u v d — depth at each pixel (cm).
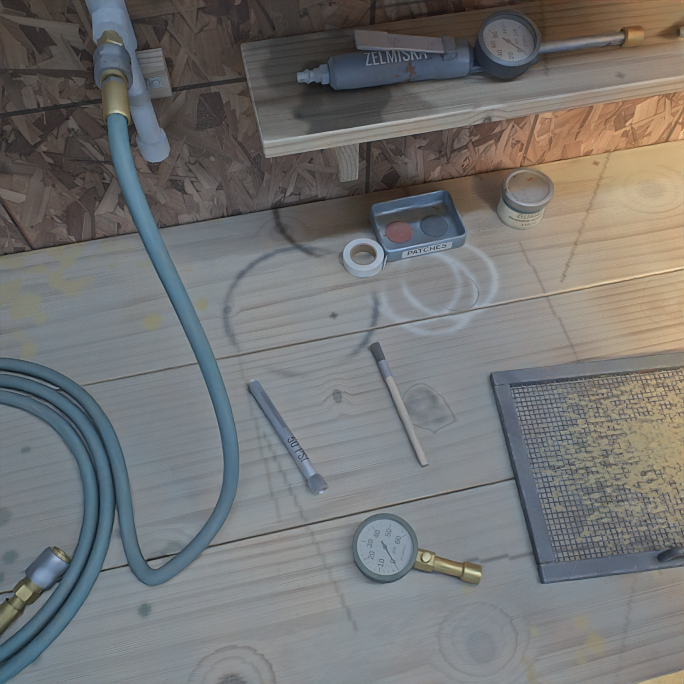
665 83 59.2
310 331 72.5
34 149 66.7
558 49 58.7
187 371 70.1
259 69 59.4
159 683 55.5
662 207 81.4
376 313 73.7
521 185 77.2
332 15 61.4
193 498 63.3
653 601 58.7
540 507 61.7
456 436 66.4
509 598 58.8
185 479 64.2
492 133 79.1
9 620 56.6
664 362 69.3
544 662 56.3
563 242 78.7
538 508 61.6
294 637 57.2
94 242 78.6
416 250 76.3
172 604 58.5
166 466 64.9
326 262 77.2
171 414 67.6
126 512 61.3
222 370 70.1
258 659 56.4
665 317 73.5
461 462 65.1
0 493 63.5
